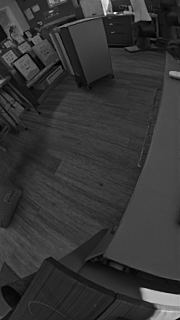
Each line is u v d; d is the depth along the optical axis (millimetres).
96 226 857
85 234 847
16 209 1073
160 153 227
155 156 227
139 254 159
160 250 152
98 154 1116
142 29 328
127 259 160
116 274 205
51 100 1674
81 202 968
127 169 992
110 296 109
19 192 1096
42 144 1338
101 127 1237
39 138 1392
